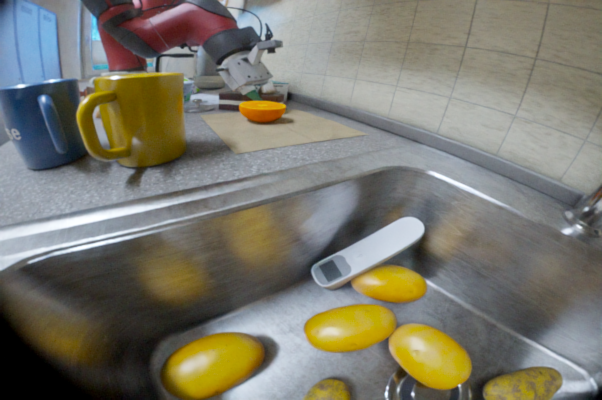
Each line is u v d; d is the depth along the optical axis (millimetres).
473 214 192
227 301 150
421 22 277
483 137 268
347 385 97
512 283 157
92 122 84
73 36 1014
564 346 95
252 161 190
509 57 208
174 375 60
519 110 221
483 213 185
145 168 142
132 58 450
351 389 94
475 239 191
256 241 144
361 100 416
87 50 1242
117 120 111
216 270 128
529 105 210
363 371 113
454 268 209
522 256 153
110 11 164
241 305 166
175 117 150
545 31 161
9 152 92
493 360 112
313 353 129
